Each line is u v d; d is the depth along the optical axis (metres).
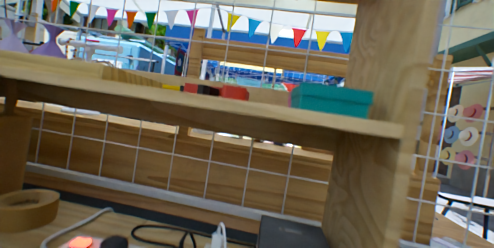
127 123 0.694
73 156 0.684
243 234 0.646
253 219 0.566
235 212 0.571
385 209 0.255
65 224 0.479
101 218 0.520
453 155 4.169
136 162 0.658
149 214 0.683
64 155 0.688
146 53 3.935
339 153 0.442
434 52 1.242
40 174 0.698
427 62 0.242
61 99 0.553
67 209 0.537
